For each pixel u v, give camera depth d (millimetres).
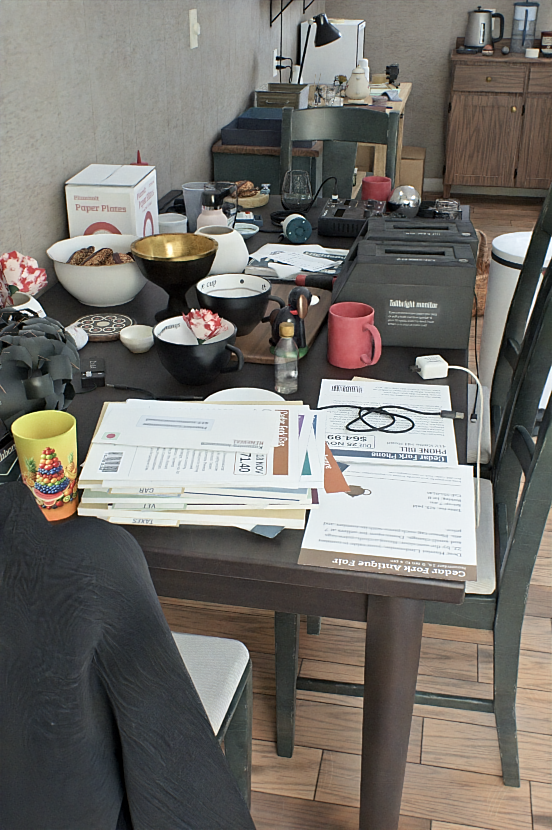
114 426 1279
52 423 1216
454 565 1120
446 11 5572
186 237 1864
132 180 2034
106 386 1570
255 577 1140
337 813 1715
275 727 1903
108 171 2113
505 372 2248
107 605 789
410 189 2480
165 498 1175
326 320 1852
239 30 3592
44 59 1941
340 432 1416
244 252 2017
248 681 1443
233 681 1370
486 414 2151
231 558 1136
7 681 821
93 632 802
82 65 2138
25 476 1180
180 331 1626
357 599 1197
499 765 1818
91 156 2241
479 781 1783
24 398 1235
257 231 2352
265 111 3732
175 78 2843
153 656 796
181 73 2899
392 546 1156
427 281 1657
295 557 1135
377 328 1707
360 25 4818
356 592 1192
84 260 1900
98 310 1895
